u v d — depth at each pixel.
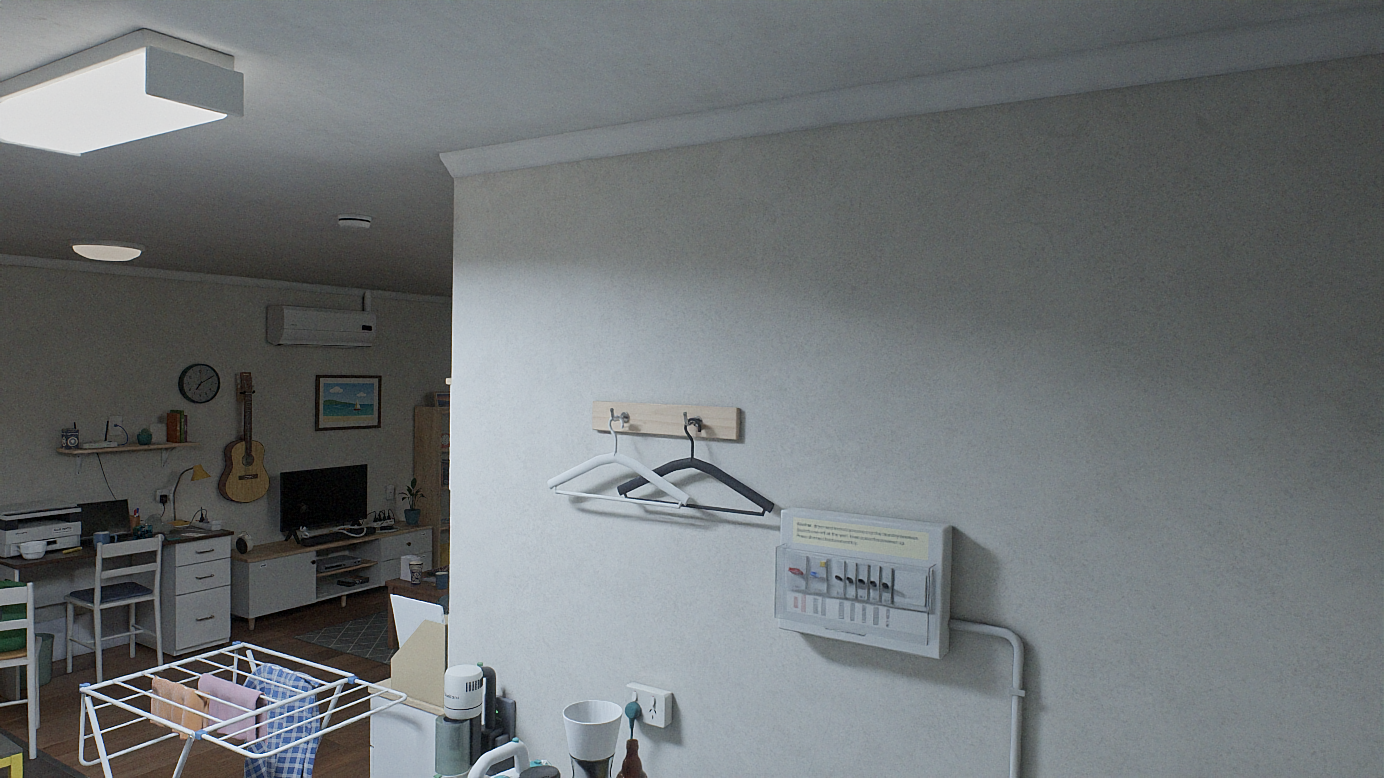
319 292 6.717
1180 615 1.495
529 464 2.277
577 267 2.184
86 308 5.351
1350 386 1.365
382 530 6.904
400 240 4.105
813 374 1.850
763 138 1.905
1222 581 1.461
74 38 1.535
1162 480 1.507
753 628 1.935
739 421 1.943
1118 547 1.545
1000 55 1.544
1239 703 1.450
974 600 1.679
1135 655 1.533
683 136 1.988
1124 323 1.535
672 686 2.051
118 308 5.506
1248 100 1.432
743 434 1.941
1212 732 1.471
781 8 1.360
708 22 1.422
